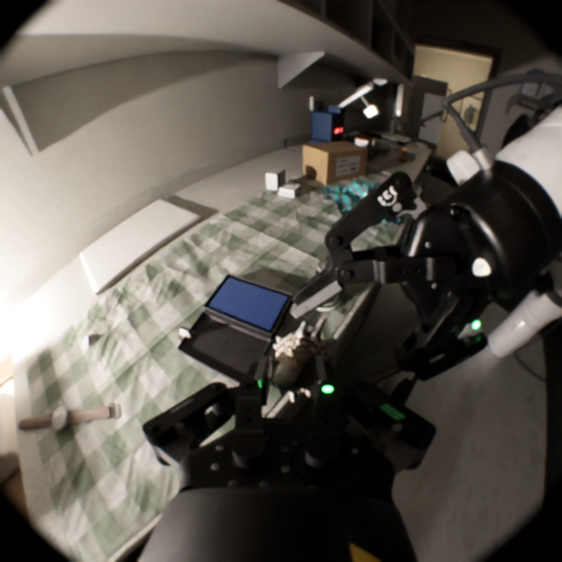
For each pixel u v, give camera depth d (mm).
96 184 425
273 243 429
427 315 113
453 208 90
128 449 167
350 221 110
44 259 364
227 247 427
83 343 266
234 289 333
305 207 526
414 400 364
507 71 839
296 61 596
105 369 242
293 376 141
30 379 197
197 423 90
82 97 273
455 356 113
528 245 58
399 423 73
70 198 376
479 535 125
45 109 220
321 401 94
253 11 210
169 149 558
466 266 96
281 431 80
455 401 337
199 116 570
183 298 341
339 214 502
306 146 604
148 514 114
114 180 465
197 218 493
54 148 283
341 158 587
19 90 159
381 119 1772
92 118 323
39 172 277
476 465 219
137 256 405
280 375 137
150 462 161
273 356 272
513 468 184
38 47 106
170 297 343
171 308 327
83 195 406
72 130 298
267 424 85
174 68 404
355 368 161
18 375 196
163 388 234
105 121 355
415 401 362
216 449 67
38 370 213
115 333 288
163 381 241
